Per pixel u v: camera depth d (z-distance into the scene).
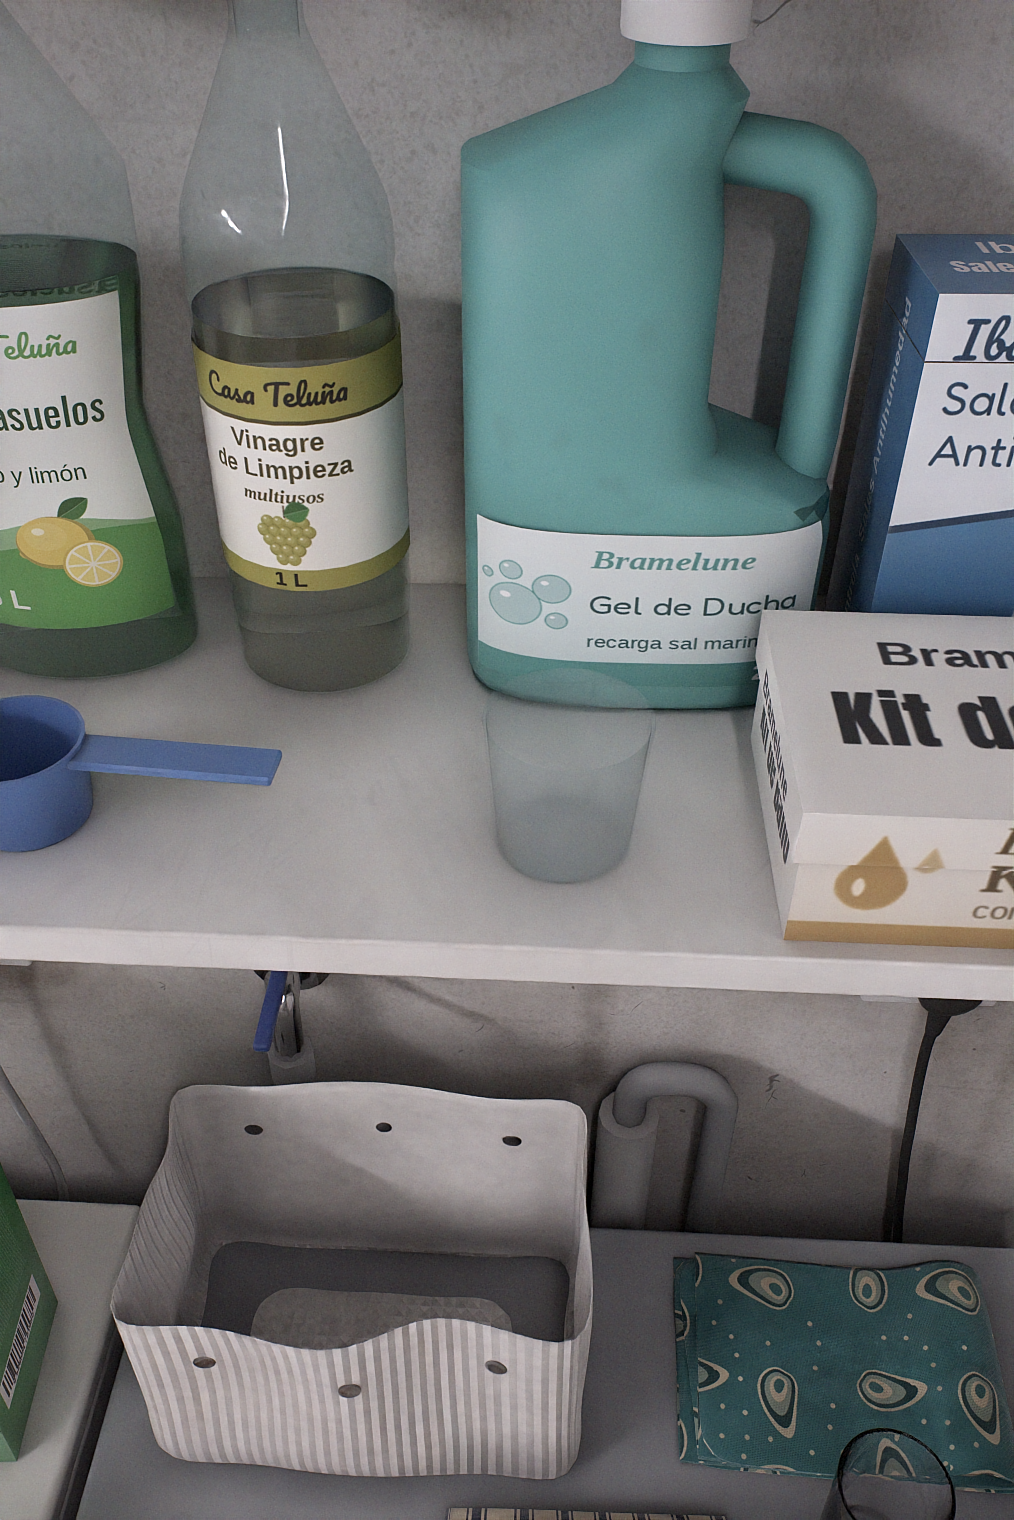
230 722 0.549
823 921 0.445
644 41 0.417
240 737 0.541
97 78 0.504
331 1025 0.860
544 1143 0.791
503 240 0.439
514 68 0.494
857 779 0.424
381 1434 0.703
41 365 0.482
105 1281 0.848
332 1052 0.878
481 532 0.514
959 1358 0.785
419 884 0.473
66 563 0.531
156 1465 0.759
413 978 0.826
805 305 0.478
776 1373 0.795
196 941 0.455
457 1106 0.777
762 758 0.509
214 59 0.498
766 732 0.502
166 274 0.551
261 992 0.843
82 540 0.527
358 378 0.480
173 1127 0.769
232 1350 0.673
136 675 0.576
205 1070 0.898
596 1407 0.785
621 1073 0.876
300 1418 0.699
